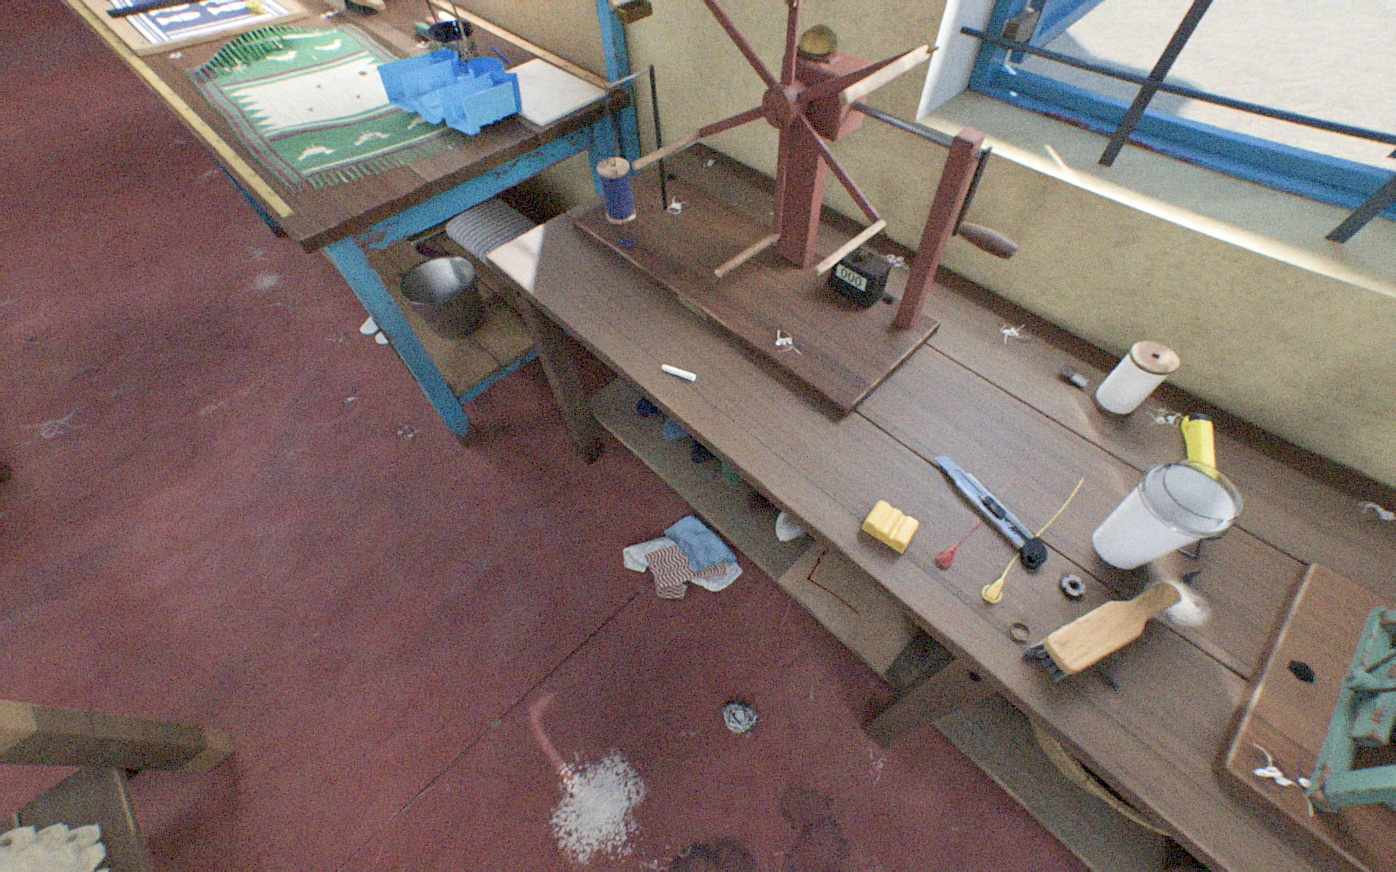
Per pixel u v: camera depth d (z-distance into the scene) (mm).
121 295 2219
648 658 1401
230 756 1299
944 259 1113
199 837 1218
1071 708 648
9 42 3494
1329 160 826
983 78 1021
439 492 1684
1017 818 1199
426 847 1191
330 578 1536
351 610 1484
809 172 911
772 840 1184
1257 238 780
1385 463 812
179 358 2022
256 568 1557
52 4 3831
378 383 1936
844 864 1159
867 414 896
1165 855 1005
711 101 1307
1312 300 757
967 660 695
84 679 1407
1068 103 985
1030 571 742
